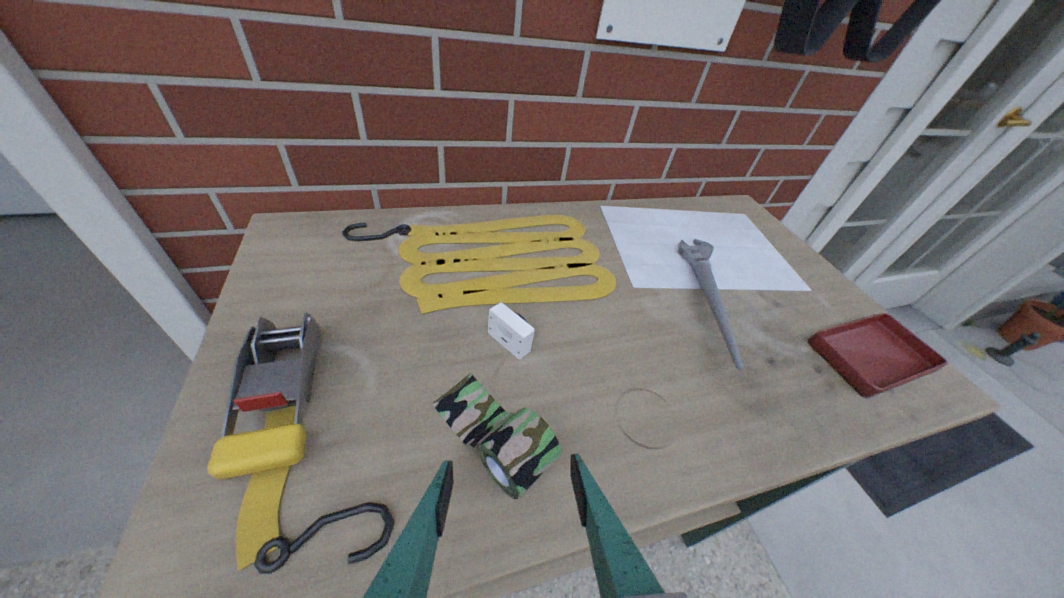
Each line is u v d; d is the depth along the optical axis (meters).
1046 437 1.513
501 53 0.480
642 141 0.633
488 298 0.471
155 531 0.268
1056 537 1.225
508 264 0.522
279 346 0.361
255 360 0.338
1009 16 0.633
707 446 0.373
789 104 0.664
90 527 0.910
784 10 0.479
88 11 0.357
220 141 0.462
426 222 0.568
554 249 0.565
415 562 0.123
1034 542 1.204
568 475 0.335
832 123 0.724
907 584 1.068
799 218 0.907
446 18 0.438
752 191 0.797
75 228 0.457
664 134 0.635
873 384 0.457
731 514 0.835
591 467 0.343
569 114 0.563
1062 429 1.555
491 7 0.443
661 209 0.693
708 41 0.535
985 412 0.456
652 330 0.474
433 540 0.146
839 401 0.435
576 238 0.588
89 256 1.494
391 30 0.432
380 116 0.492
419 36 0.443
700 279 0.533
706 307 0.519
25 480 0.958
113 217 0.460
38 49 0.365
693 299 0.528
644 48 0.525
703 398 0.412
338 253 0.495
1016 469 1.388
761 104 0.647
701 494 0.339
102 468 0.999
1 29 0.350
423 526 0.138
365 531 0.285
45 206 1.552
